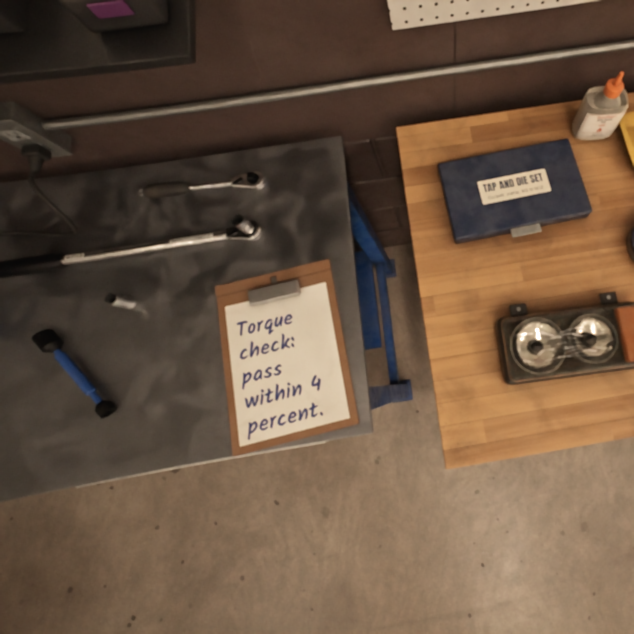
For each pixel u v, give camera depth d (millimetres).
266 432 747
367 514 1514
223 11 633
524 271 825
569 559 1468
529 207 826
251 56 719
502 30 753
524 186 838
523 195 833
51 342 773
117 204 876
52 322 811
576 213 822
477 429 748
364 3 656
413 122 975
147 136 874
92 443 751
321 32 695
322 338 791
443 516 1509
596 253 833
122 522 1521
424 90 874
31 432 758
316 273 827
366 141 1015
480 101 939
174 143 908
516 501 1519
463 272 826
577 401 758
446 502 1521
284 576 1466
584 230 847
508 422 750
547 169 848
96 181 891
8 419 764
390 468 1554
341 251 842
